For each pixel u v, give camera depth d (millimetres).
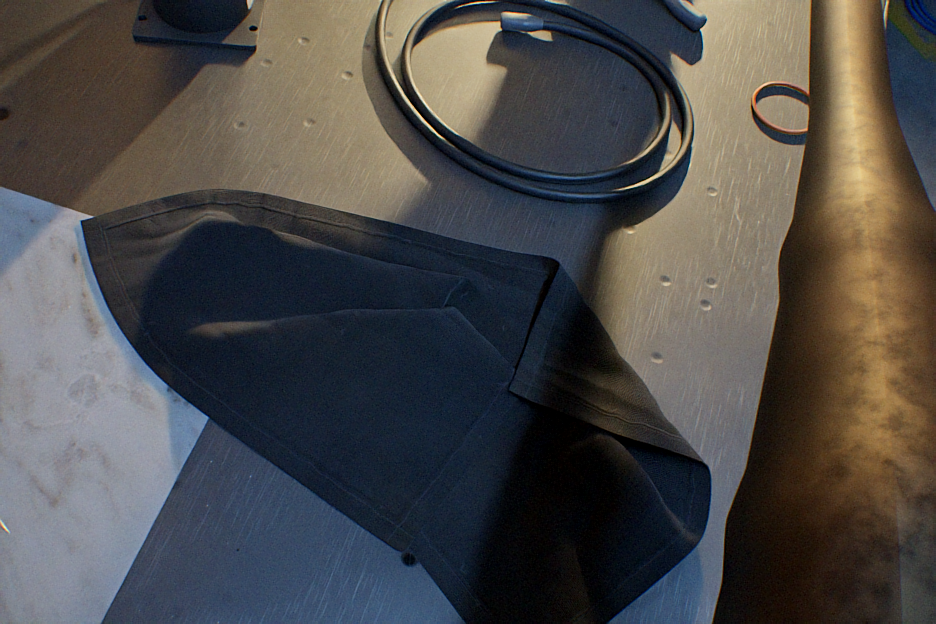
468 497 476
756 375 529
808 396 238
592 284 551
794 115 635
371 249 549
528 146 601
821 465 220
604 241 568
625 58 648
